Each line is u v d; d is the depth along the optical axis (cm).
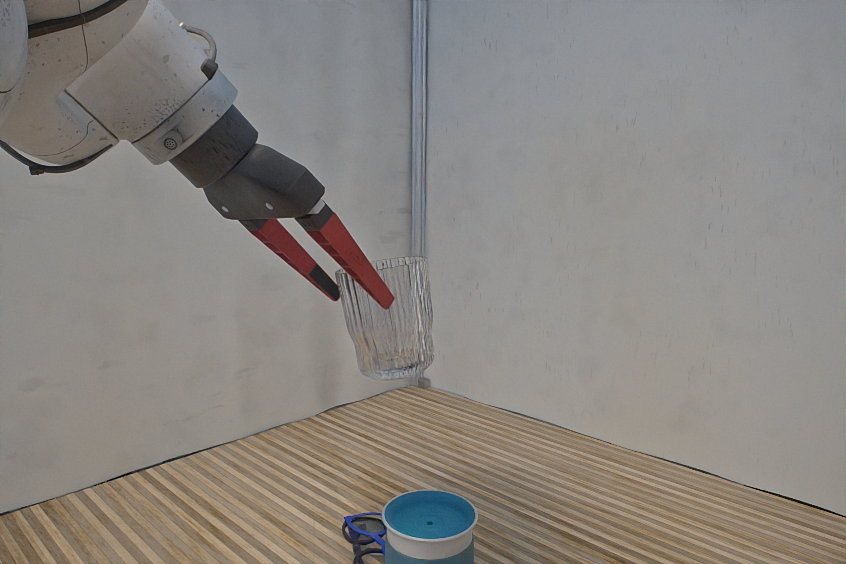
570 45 97.5
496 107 108.1
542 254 105.3
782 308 79.9
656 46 87.4
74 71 28.9
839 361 76.2
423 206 122.0
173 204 87.9
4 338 74.3
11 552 68.1
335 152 108.2
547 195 103.3
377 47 111.9
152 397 88.8
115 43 30.1
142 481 84.9
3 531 72.2
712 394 87.7
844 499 77.2
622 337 95.8
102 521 74.6
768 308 80.9
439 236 121.1
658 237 90.1
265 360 102.0
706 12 82.7
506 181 108.5
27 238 74.7
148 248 85.9
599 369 99.3
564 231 101.8
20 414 76.4
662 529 73.9
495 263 111.9
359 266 45.4
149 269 86.4
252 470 88.5
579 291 100.7
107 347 83.1
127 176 82.6
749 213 81.6
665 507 79.1
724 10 81.3
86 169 78.6
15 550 68.5
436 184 120.1
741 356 84.1
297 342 106.1
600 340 98.7
